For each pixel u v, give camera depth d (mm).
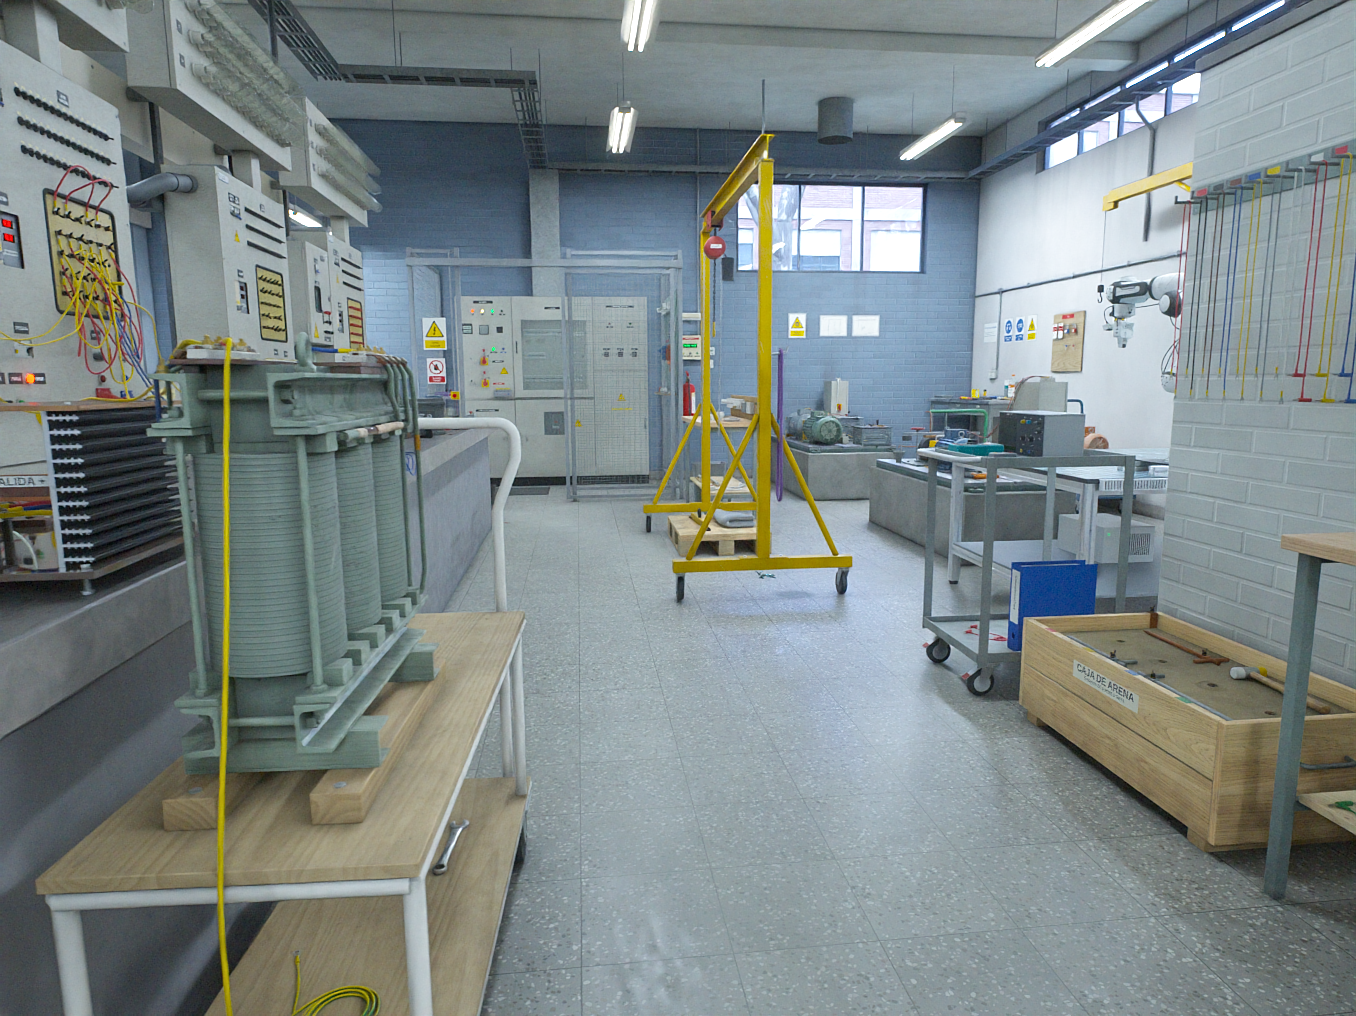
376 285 9036
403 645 1405
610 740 2701
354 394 1238
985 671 3032
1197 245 2619
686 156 9222
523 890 1909
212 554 992
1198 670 2455
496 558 1957
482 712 1377
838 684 3181
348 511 1167
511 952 1703
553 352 9103
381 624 1268
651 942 1730
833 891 1898
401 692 1351
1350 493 2175
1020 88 7988
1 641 932
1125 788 2363
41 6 2278
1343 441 2191
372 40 6404
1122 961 1664
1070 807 2260
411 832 1008
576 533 6359
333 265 4960
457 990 1321
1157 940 1725
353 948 1421
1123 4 4926
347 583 1176
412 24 6241
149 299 8720
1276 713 2131
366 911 1520
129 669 1305
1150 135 6745
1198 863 1997
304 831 1012
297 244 4451
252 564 988
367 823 1029
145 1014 1326
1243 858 2016
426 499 3857
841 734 2734
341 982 1341
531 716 2899
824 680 3225
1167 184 6179
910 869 1980
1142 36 6787
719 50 6647
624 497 8290
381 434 1227
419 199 8960
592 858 2035
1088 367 7698
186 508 979
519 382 9033
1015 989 1590
